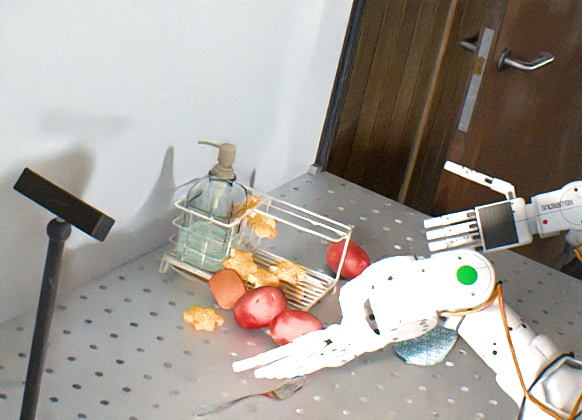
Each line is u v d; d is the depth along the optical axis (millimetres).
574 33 3172
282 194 2692
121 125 2159
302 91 2662
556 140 3345
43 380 1943
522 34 2882
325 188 2755
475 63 2791
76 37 1980
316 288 2293
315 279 2324
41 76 1940
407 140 3548
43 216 2062
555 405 1723
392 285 1814
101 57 2050
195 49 2270
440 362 2189
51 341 2045
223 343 2131
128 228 2285
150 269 2313
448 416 2039
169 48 2202
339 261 2383
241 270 2263
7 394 1892
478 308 1771
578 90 3353
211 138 2419
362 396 2055
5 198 1965
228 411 1955
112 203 2215
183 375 2025
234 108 2453
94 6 1991
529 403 1748
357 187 2787
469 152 2863
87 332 2088
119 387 1963
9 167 1948
